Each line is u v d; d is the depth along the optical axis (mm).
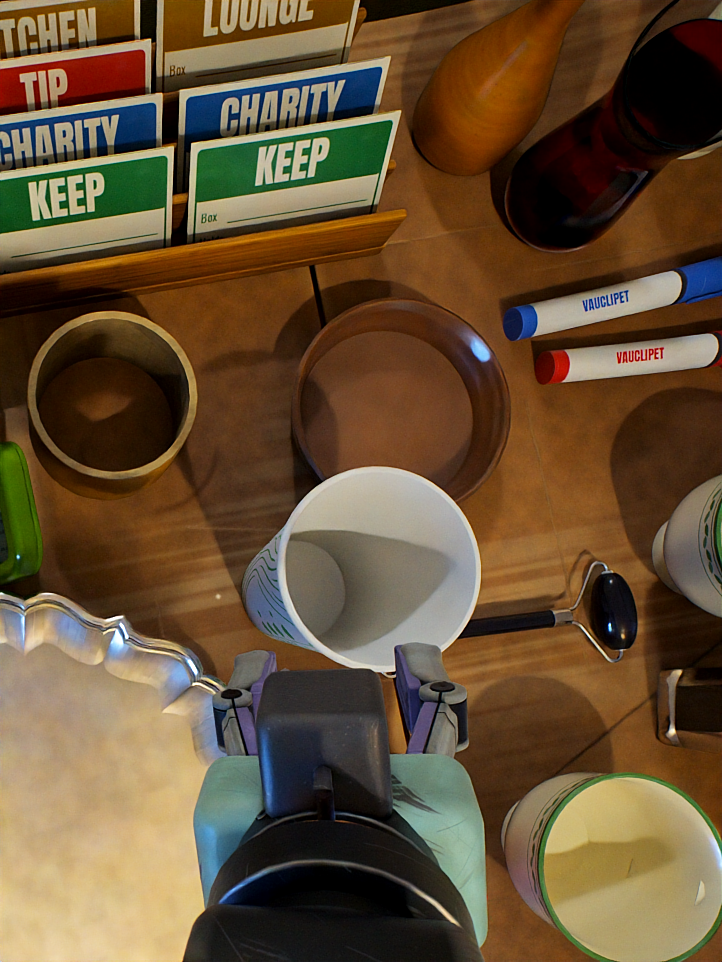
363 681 155
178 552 416
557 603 431
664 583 437
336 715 143
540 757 425
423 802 151
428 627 331
